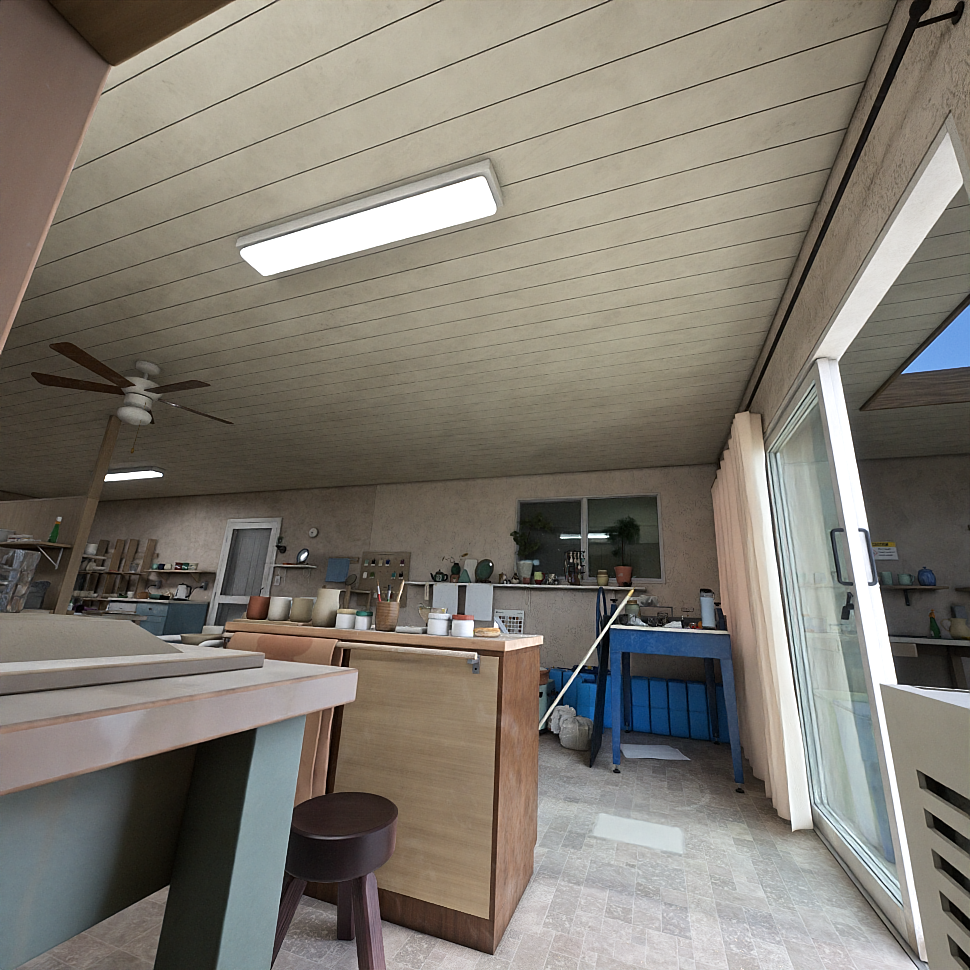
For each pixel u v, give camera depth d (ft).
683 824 7.040
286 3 3.965
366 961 3.513
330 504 19.874
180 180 5.693
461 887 4.404
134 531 23.812
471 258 6.730
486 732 4.717
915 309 7.123
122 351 9.751
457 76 4.447
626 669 13.076
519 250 6.540
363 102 4.715
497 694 4.784
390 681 5.231
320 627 5.880
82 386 9.868
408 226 5.832
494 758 4.622
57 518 12.113
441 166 5.356
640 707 12.815
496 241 6.401
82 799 0.979
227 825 1.126
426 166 5.365
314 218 6.046
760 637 7.941
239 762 1.163
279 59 4.376
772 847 6.442
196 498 22.886
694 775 9.312
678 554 14.527
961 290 6.685
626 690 12.929
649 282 7.042
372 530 18.762
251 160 5.392
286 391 11.241
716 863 5.943
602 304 7.587
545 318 8.013
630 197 5.637
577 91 4.526
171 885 1.134
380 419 12.653
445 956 4.129
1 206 0.521
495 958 4.132
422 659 5.172
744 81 4.377
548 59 4.276
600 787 8.412
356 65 4.395
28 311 8.509
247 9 4.017
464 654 4.774
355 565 18.573
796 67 4.249
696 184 5.430
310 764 4.982
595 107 4.661
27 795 0.895
